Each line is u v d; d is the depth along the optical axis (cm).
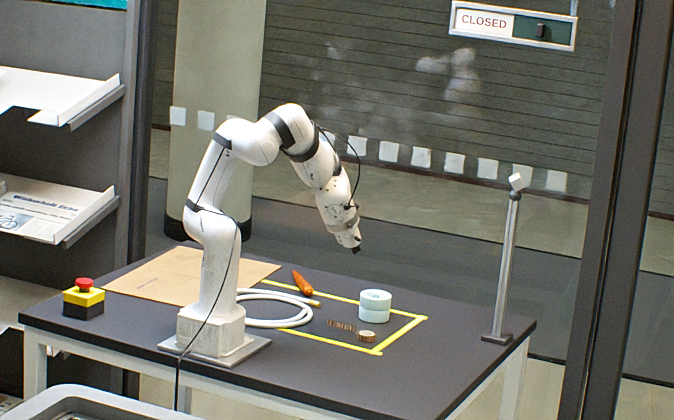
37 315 283.2
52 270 373.8
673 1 294.5
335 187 278.1
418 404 254.3
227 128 270.8
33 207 350.3
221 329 265.0
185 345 268.9
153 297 300.5
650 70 300.2
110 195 355.1
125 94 349.6
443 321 303.1
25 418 205.1
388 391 259.5
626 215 310.4
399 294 319.7
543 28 306.7
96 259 366.8
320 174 273.0
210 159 273.5
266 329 287.9
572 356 322.5
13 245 377.5
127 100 349.8
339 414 254.4
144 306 295.3
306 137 268.6
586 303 318.0
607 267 315.3
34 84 349.6
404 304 312.6
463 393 262.9
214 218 266.7
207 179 273.9
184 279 315.2
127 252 367.5
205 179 273.8
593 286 316.3
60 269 372.6
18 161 370.0
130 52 346.1
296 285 319.6
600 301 318.2
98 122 356.2
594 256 314.6
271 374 262.9
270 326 288.1
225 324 265.9
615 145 306.3
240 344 272.2
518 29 310.8
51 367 382.2
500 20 312.6
